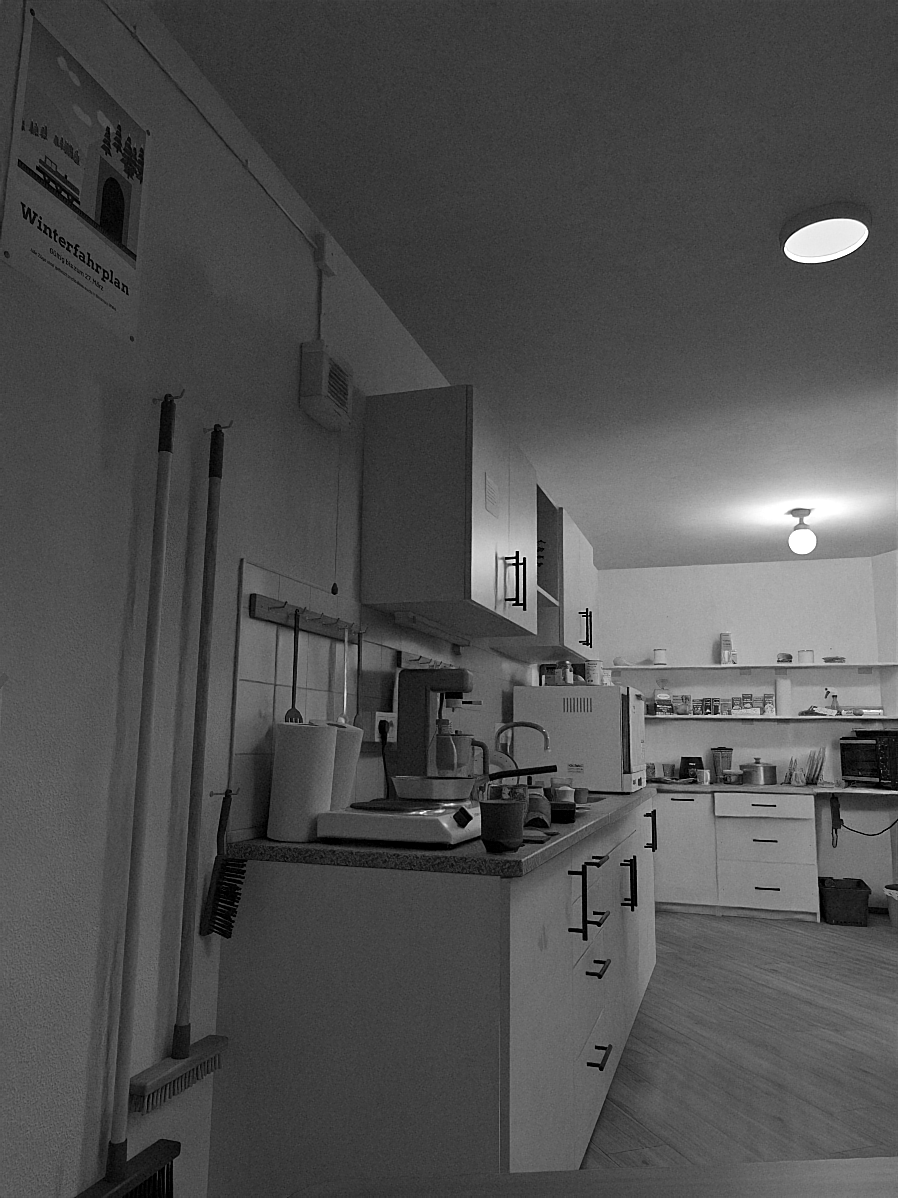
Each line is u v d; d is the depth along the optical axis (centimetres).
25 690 123.8
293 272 207.0
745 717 591.8
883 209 214.1
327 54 168.0
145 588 150.1
